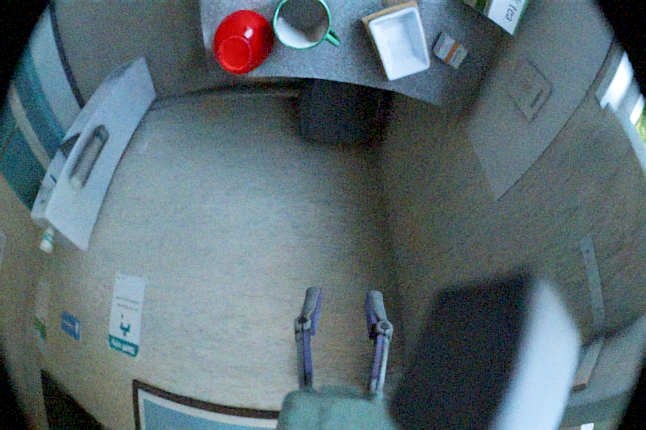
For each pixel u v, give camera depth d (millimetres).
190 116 1052
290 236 834
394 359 694
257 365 631
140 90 841
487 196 374
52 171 387
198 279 711
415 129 674
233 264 757
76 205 491
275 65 342
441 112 516
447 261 519
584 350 94
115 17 436
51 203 321
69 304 491
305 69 355
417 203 684
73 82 541
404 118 747
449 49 278
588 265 124
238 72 303
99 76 694
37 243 485
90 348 466
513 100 259
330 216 893
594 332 91
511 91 251
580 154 132
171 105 1084
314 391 92
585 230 136
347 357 682
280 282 757
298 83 1221
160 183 845
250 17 238
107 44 548
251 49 263
